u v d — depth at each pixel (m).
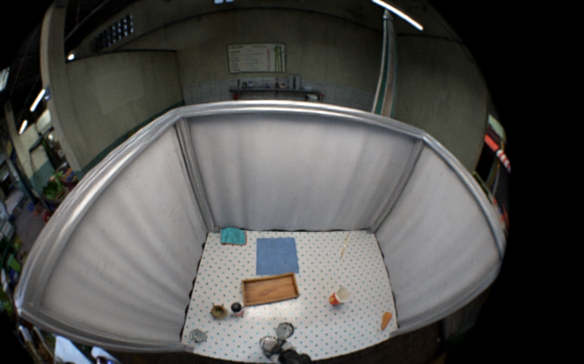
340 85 2.342
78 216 0.213
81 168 1.022
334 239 1.050
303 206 0.979
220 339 0.634
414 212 0.610
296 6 1.458
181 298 0.711
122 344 0.232
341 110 0.536
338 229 1.151
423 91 1.077
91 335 0.155
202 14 1.692
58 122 0.686
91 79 0.900
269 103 0.570
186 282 0.797
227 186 0.936
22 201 2.826
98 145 1.236
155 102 2.090
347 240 1.026
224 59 2.356
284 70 2.370
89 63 0.781
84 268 0.240
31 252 0.105
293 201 0.960
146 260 0.498
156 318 0.487
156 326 0.475
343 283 0.799
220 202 1.035
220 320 0.718
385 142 0.618
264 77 2.523
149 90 1.883
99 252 0.298
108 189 0.345
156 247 0.559
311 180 0.848
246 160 0.810
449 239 0.306
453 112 0.617
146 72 1.701
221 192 0.976
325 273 0.874
